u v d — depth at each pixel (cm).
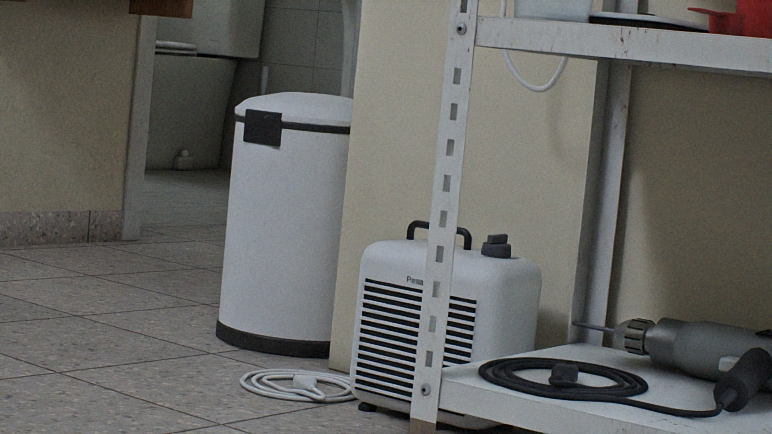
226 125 565.0
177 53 519.9
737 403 156.5
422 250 191.6
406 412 192.0
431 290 163.9
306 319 227.4
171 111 527.8
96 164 329.7
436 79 209.5
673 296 187.1
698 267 185.0
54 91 317.8
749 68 141.6
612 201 190.5
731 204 182.3
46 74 315.5
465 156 206.5
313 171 225.9
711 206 184.0
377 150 215.6
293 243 226.6
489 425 186.8
